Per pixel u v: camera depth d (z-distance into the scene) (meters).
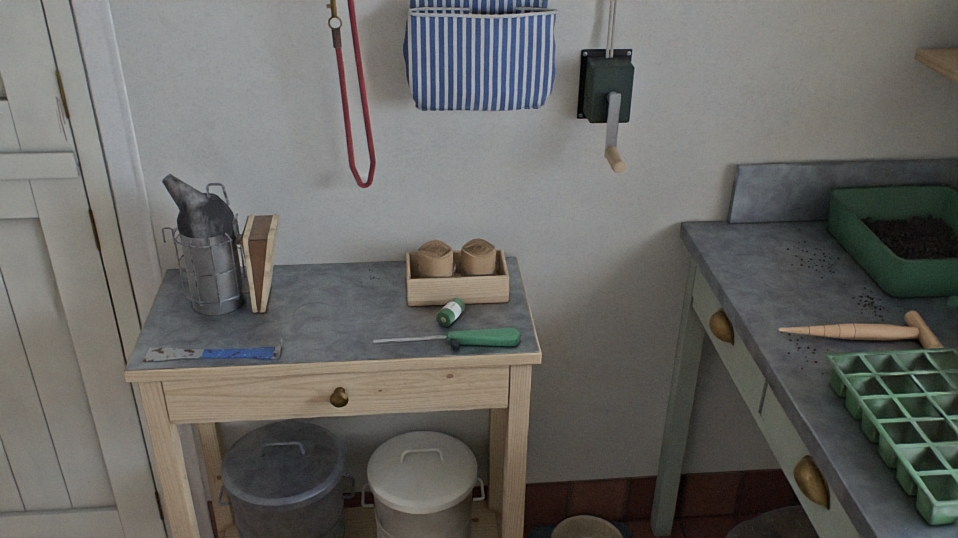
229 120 1.713
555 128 1.782
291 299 1.757
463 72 1.597
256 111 1.709
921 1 1.717
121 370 1.970
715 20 1.700
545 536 2.302
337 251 1.878
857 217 1.730
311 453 1.923
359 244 1.874
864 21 1.727
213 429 2.021
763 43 1.732
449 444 2.019
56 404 2.020
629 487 2.297
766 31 1.720
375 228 1.858
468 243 1.772
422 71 1.603
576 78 1.733
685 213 1.907
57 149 1.702
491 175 1.820
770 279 1.688
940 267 1.599
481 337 1.618
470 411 2.128
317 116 1.725
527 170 1.822
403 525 1.914
